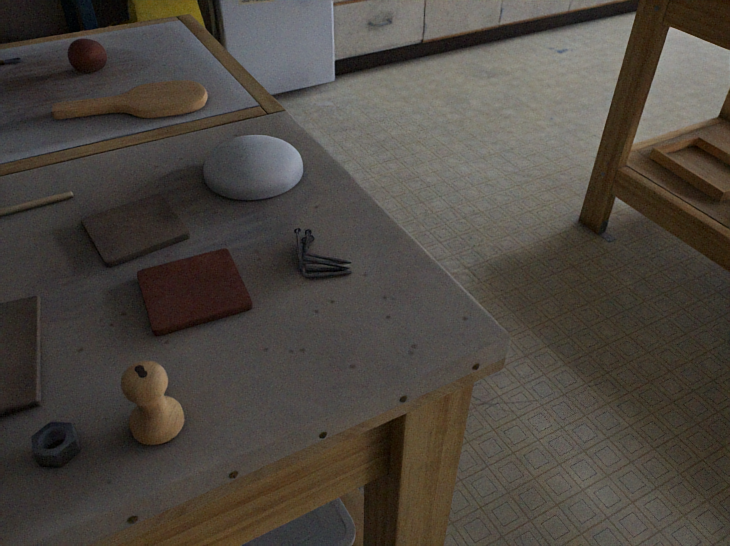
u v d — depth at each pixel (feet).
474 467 4.696
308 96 9.331
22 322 1.966
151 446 1.669
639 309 5.985
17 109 3.100
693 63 10.377
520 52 10.659
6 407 1.724
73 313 2.038
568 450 4.813
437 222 7.000
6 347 1.887
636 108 5.915
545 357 5.520
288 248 2.302
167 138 2.901
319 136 8.432
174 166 2.719
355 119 8.803
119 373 1.854
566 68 10.179
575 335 5.722
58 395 1.792
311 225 2.409
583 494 4.539
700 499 4.518
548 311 5.953
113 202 2.512
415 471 2.338
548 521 4.382
